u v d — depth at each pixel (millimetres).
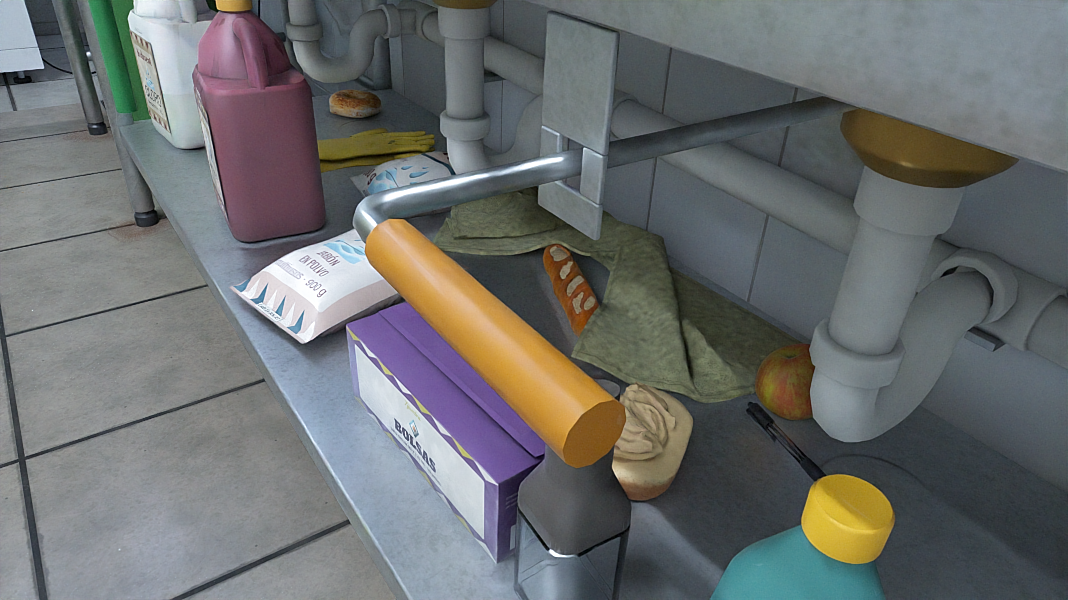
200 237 964
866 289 443
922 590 549
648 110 876
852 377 464
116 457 896
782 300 912
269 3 2247
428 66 1511
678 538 579
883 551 578
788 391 677
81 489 851
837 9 156
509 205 1059
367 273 810
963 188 406
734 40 181
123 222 1418
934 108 146
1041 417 694
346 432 664
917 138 369
